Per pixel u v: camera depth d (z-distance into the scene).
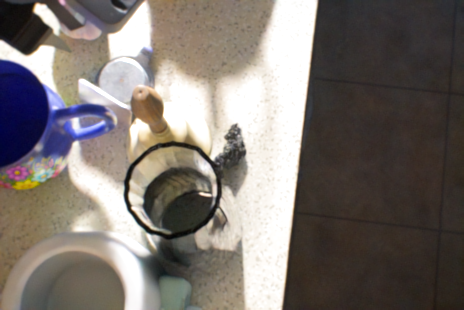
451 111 1.672
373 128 1.670
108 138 0.738
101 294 0.655
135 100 0.581
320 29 1.730
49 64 0.758
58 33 0.766
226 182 0.723
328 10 1.739
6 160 0.733
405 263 1.600
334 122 1.677
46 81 0.754
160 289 0.625
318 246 1.616
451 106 1.674
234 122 0.736
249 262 0.704
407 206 1.627
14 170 0.636
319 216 1.631
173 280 0.626
